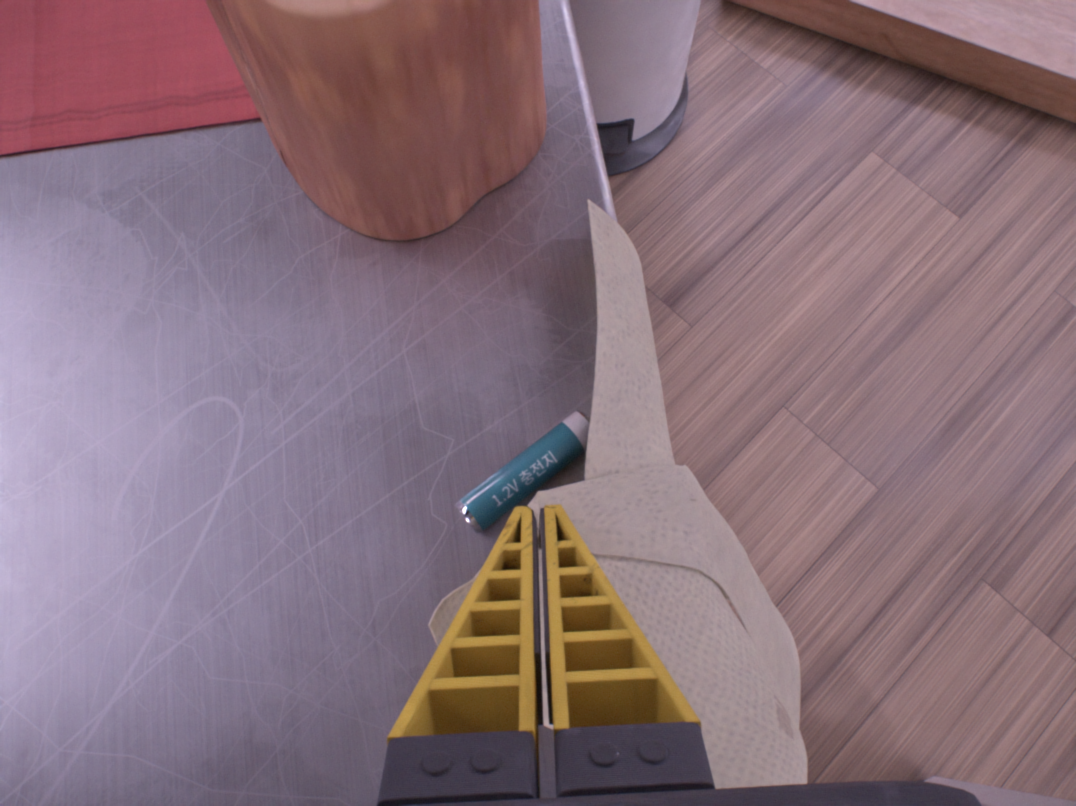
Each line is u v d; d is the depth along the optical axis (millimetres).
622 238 272
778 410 1308
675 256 1388
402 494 245
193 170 278
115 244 270
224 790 221
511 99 244
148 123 283
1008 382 1323
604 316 247
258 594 236
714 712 215
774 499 1265
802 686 1184
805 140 1457
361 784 222
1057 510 1261
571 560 195
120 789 221
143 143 281
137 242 270
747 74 1499
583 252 269
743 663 229
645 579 228
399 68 202
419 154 233
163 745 224
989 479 1275
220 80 288
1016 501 1265
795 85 1492
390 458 249
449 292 265
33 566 239
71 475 247
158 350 259
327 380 256
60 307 263
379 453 249
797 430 1298
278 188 276
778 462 1283
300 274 267
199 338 260
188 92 286
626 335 253
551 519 206
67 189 276
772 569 1234
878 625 1210
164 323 261
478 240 270
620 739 135
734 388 1319
